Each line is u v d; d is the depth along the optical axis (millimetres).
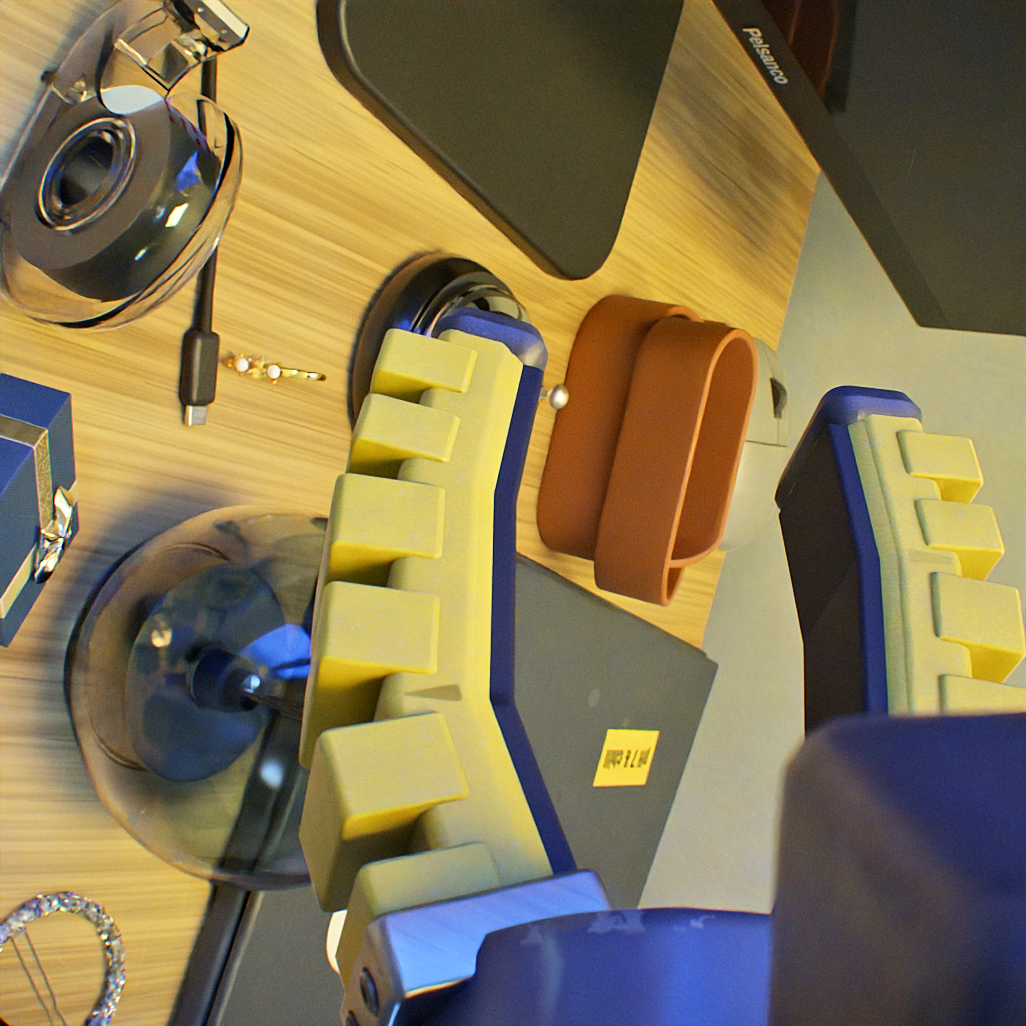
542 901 129
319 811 141
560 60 594
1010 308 676
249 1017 517
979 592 167
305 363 519
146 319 453
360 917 131
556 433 660
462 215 579
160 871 498
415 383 170
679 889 844
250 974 513
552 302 643
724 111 743
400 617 148
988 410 810
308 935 539
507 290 575
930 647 161
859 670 160
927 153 559
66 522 397
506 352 176
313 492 535
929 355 834
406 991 121
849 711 160
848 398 184
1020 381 804
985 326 705
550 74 590
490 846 134
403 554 154
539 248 607
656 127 690
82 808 463
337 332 530
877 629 163
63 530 394
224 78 461
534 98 584
